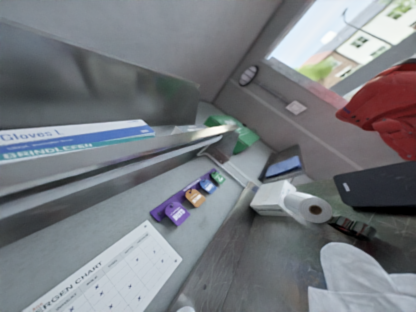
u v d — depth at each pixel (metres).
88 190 0.223
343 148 0.863
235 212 0.397
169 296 0.215
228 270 0.272
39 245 0.189
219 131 0.334
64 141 0.173
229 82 1.089
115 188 0.293
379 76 0.224
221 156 0.593
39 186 0.114
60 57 0.216
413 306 0.121
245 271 0.263
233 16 0.637
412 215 0.187
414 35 1.256
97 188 0.239
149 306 0.198
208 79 0.964
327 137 0.884
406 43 1.300
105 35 0.444
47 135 0.169
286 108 0.940
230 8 0.596
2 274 0.160
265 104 1.009
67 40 0.199
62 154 0.113
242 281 0.248
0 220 0.150
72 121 0.331
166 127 0.582
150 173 0.366
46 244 0.193
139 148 0.161
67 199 0.206
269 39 0.803
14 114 0.249
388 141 0.172
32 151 0.143
